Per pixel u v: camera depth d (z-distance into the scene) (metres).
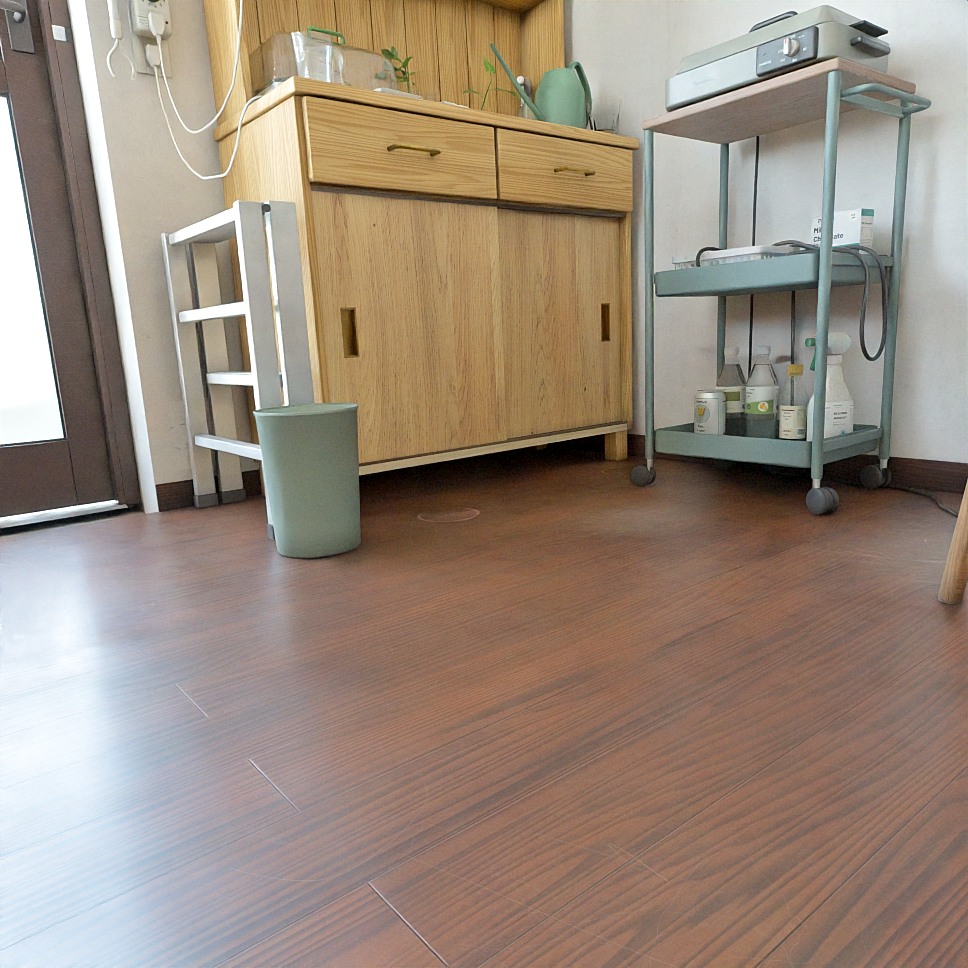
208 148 1.646
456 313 1.635
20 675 0.846
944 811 0.540
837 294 1.599
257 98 1.455
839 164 1.557
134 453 1.744
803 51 1.279
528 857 0.511
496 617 0.944
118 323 1.674
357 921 0.463
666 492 1.611
